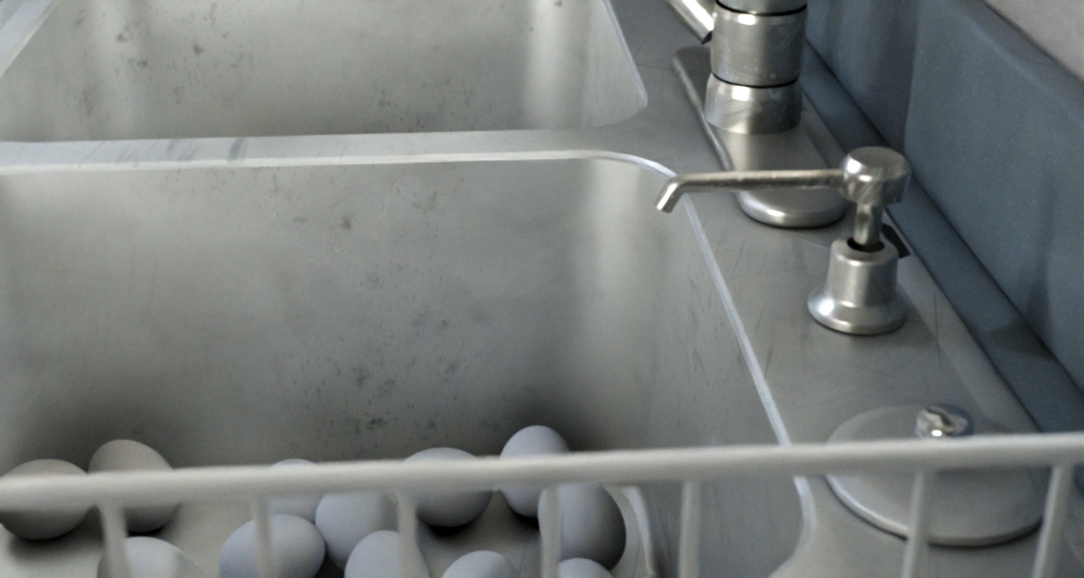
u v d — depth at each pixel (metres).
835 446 0.287
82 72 1.055
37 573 0.744
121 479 0.276
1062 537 0.463
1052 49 0.605
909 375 0.553
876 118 0.785
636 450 0.802
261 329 0.786
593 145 0.763
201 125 1.142
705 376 0.645
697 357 0.663
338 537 0.717
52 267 0.760
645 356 0.777
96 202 0.746
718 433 0.616
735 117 0.748
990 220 0.627
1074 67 0.584
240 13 1.106
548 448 0.774
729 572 0.590
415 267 0.776
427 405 0.815
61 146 0.760
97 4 1.075
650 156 0.750
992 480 0.477
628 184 0.753
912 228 0.677
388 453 0.827
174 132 1.143
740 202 0.686
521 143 0.765
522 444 0.776
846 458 0.285
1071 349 0.550
